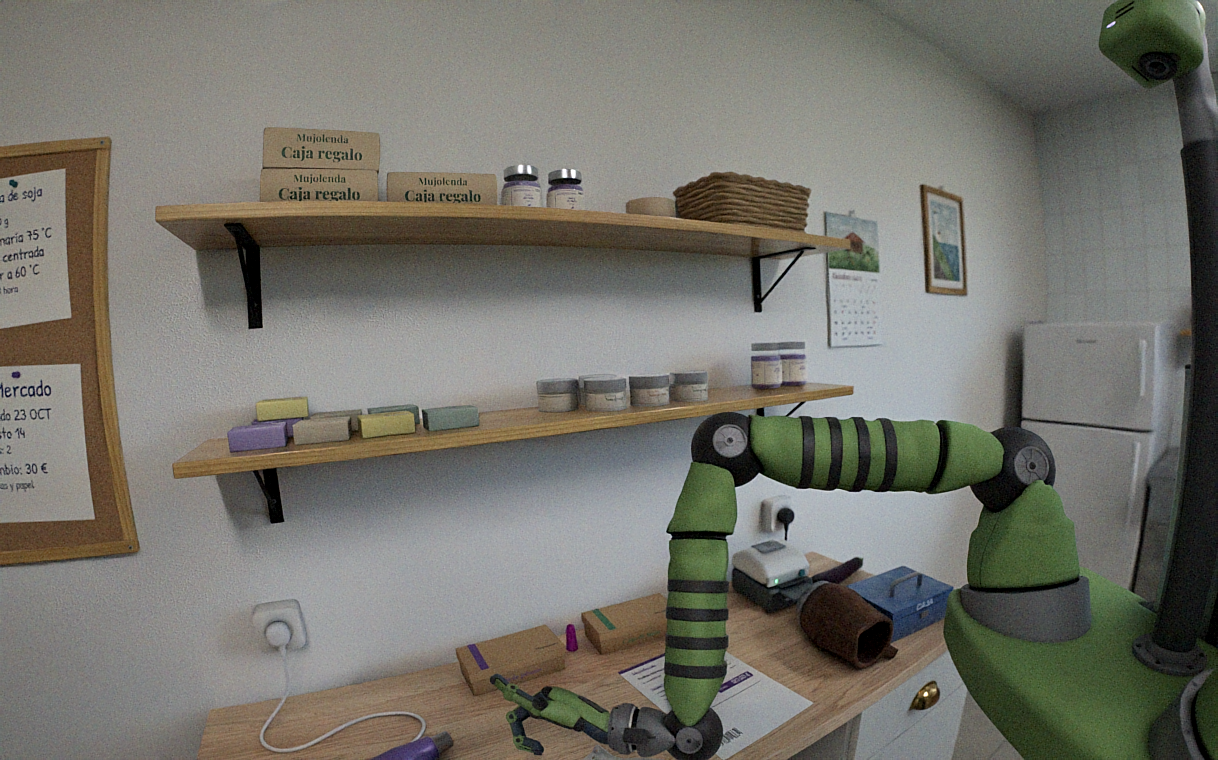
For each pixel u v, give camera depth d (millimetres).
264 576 836
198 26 705
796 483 677
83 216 647
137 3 644
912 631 979
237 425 807
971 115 1857
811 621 952
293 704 821
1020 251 2105
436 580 989
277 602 841
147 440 734
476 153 970
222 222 620
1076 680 431
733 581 1258
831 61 1426
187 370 762
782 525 1368
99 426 685
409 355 942
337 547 898
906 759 926
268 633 787
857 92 1487
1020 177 2104
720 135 1239
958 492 1910
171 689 752
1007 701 463
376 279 904
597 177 1093
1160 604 428
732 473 679
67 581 665
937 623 1006
